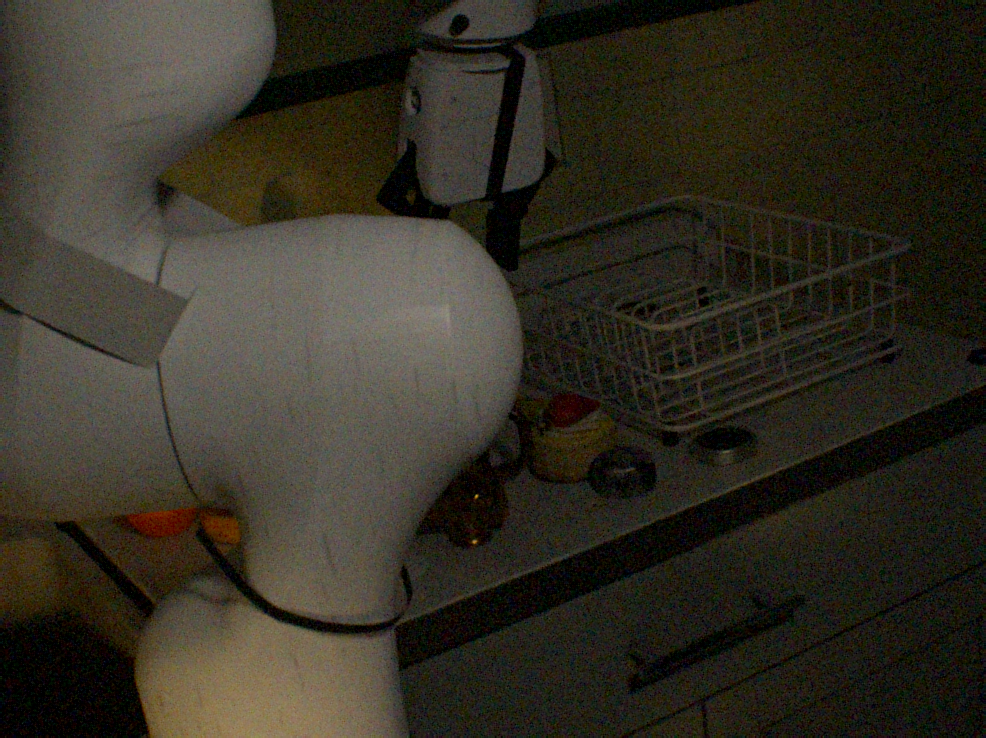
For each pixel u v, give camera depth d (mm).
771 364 1574
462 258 608
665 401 1522
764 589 1389
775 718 1433
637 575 1313
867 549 1444
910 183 2035
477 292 604
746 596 1380
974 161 2087
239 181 1582
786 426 1421
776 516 1377
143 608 1316
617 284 1814
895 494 1447
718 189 1881
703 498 1307
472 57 1097
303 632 629
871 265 1538
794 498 1352
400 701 693
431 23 1073
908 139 2018
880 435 1388
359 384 590
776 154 1914
